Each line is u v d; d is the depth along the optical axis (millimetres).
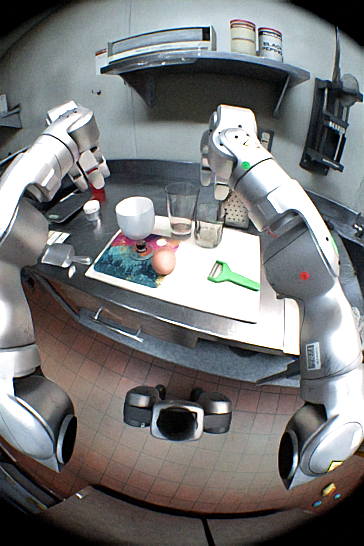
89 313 1106
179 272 445
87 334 1222
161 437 302
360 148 376
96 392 944
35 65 338
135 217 358
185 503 392
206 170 335
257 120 543
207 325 367
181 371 1070
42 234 148
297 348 312
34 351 112
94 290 424
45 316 1293
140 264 461
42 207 728
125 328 1049
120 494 420
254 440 707
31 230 130
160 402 372
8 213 101
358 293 392
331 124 329
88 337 1207
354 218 617
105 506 226
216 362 910
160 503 391
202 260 471
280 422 761
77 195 749
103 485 456
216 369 884
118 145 828
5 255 111
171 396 958
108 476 523
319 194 659
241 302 387
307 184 657
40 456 53
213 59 263
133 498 407
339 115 312
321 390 86
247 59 225
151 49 253
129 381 1016
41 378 122
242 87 448
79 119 133
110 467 580
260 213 150
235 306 381
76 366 1050
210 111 582
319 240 114
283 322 361
